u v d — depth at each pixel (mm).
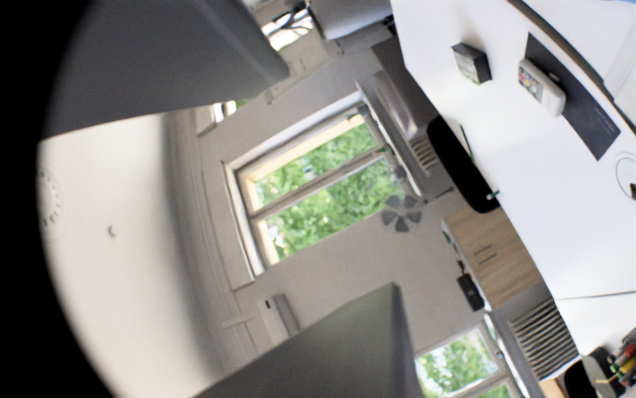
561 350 2297
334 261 3128
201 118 4038
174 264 2889
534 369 2313
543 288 2675
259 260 3461
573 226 647
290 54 3461
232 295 3142
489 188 1204
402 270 2989
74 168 1801
